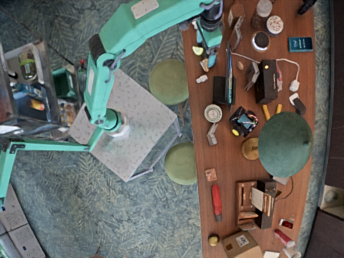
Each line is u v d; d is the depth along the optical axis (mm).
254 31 528
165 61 773
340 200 1607
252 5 490
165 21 244
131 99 729
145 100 732
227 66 442
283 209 807
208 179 728
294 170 427
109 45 262
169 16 235
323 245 1590
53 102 899
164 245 1957
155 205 1773
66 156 1592
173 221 1837
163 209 1788
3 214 1522
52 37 1170
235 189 772
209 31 310
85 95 443
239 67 573
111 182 1691
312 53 542
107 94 414
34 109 913
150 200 1754
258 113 649
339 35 996
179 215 1810
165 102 869
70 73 1089
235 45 520
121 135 789
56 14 1096
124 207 1789
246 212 759
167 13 227
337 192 1572
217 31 311
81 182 1695
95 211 1817
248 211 768
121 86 706
